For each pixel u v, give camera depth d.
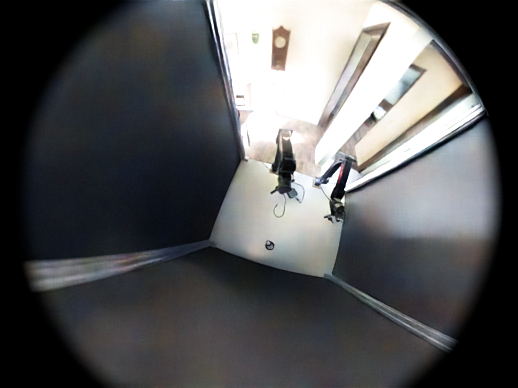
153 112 0.159
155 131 0.190
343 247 0.670
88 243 0.074
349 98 0.813
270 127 2.137
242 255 0.740
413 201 0.232
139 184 0.198
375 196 0.492
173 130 0.244
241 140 0.725
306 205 0.835
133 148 0.152
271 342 0.132
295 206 0.834
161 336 0.071
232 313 0.205
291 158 0.420
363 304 0.271
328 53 0.693
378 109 2.023
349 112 0.844
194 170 0.419
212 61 0.206
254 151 1.937
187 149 0.336
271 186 0.884
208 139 0.430
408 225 0.240
